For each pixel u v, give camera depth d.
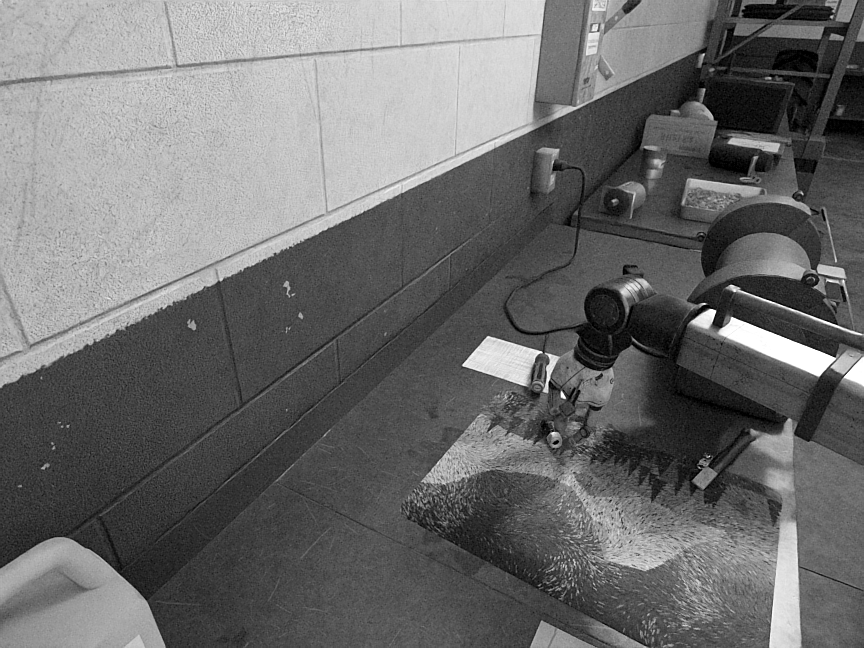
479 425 0.934
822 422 0.545
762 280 0.758
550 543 0.731
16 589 0.378
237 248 0.642
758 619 0.645
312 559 0.703
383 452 0.874
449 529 0.748
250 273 0.671
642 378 1.065
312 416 0.860
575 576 0.689
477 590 0.671
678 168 2.576
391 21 0.788
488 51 1.092
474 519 0.763
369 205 0.862
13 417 0.466
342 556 0.708
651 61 2.768
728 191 2.191
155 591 0.657
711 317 0.645
